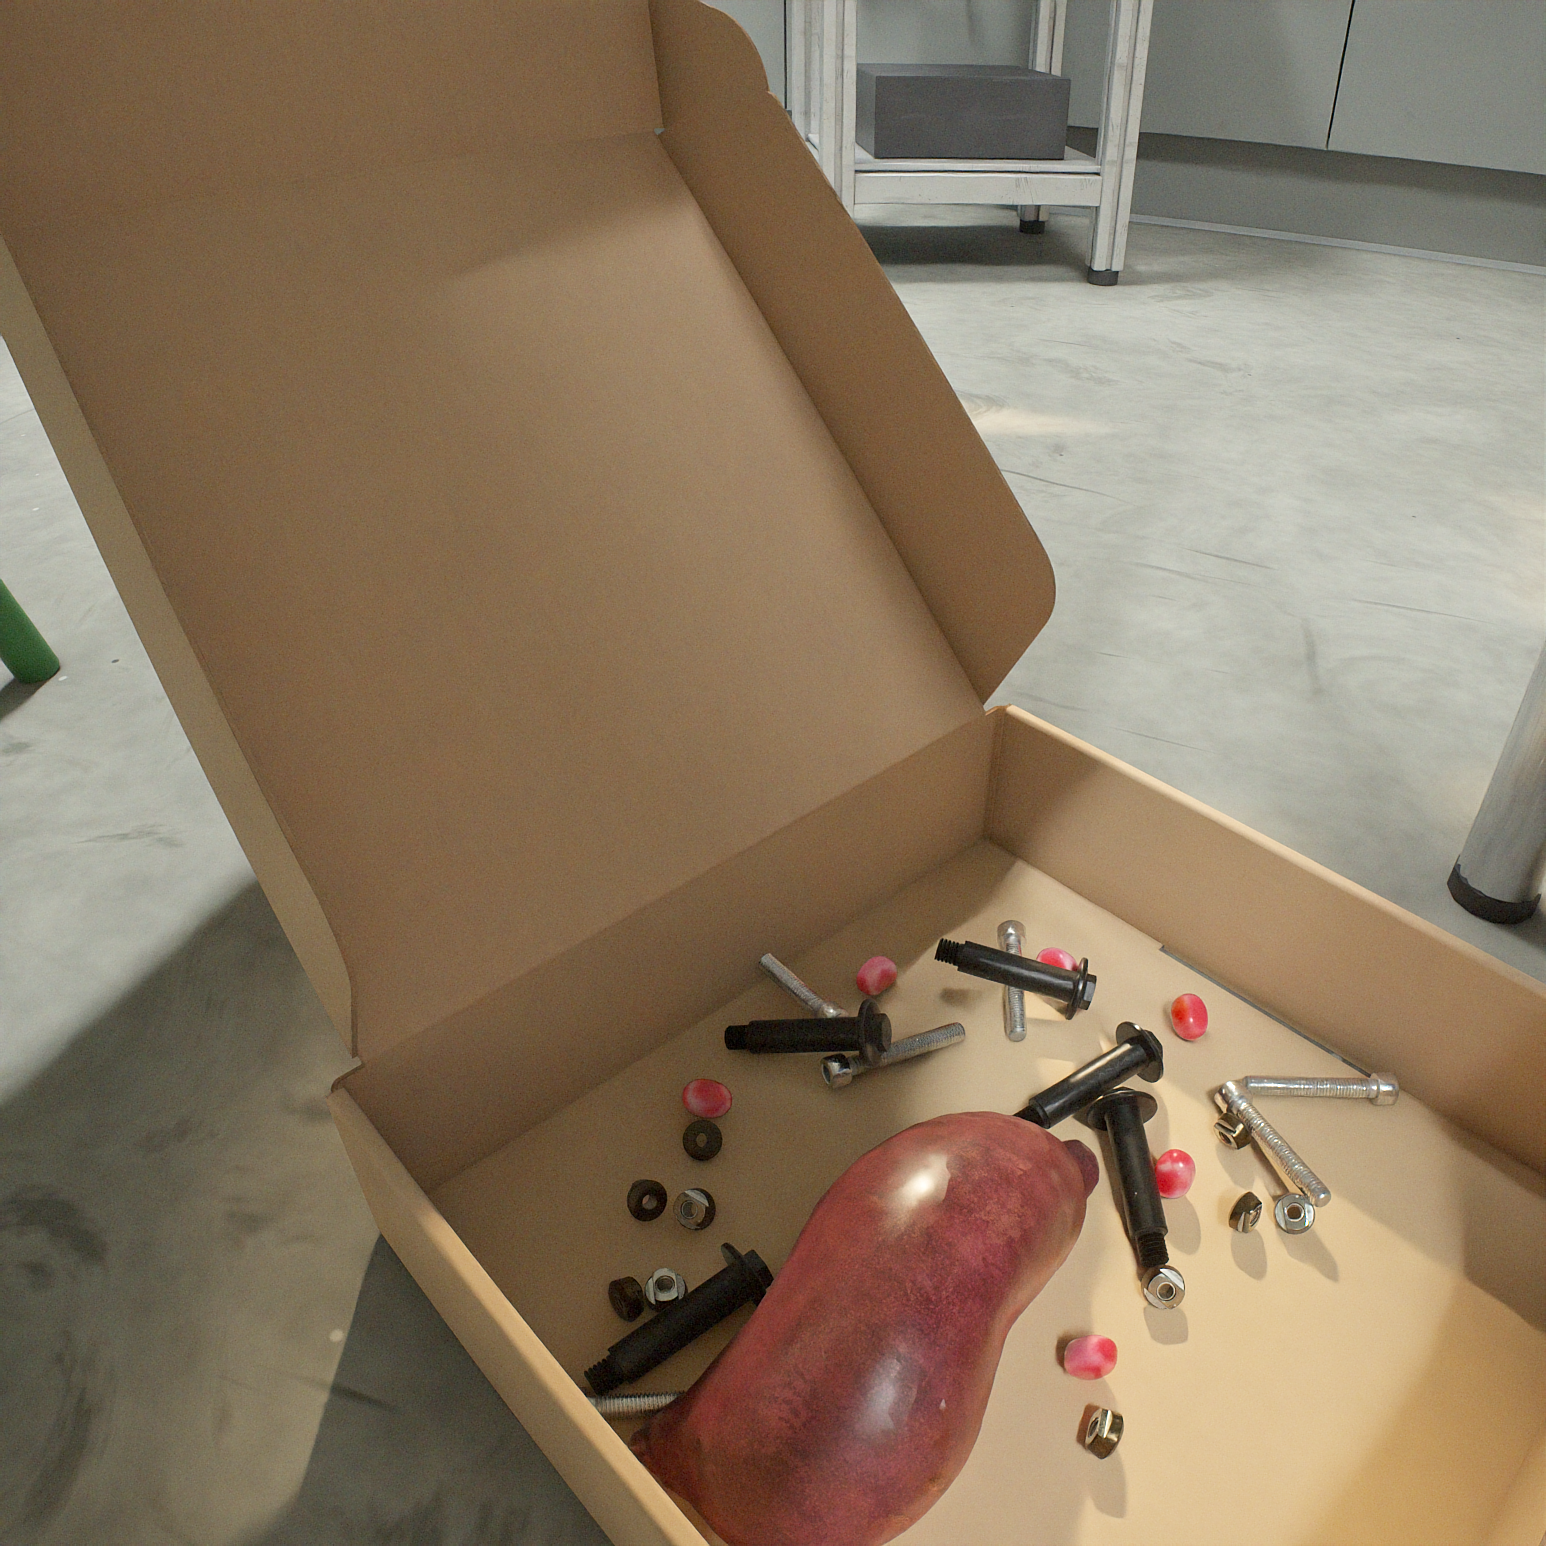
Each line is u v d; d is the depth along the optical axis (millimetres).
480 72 453
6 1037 450
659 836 419
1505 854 486
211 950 495
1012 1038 450
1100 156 1413
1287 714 645
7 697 669
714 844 429
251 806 310
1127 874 495
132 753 619
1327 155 1724
